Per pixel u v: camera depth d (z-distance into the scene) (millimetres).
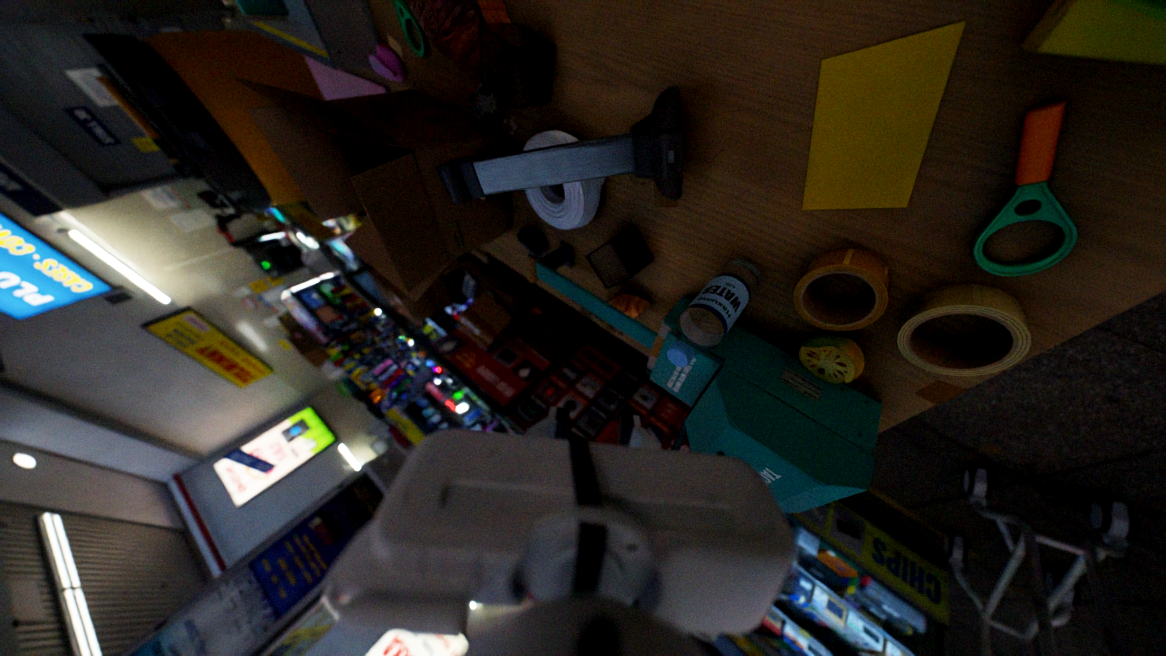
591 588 135
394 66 696
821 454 400
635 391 2086
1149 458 949
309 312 4047
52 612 3419
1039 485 1173
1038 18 235
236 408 6291
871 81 302
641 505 156
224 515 5793
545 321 1957
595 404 1994
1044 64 244
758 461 425
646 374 2186
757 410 432
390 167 505
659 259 585
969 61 264
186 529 5606
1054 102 251
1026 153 265
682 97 408
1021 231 300
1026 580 1429
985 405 1129
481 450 172
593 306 642
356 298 2417
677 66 392
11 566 3436
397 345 2281
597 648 73
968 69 266
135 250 4310
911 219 342
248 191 1993
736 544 130
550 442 185
